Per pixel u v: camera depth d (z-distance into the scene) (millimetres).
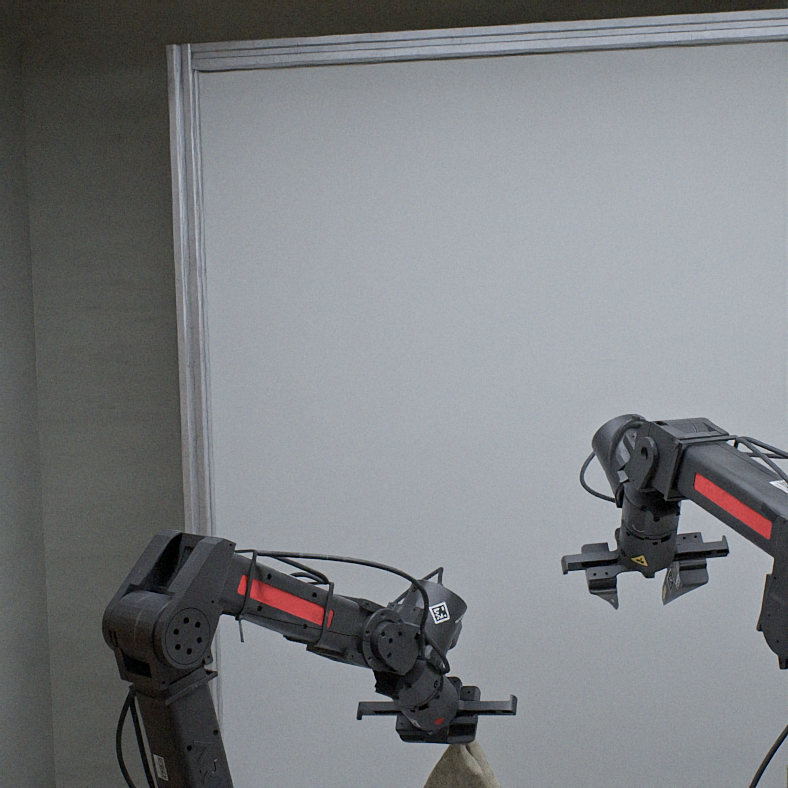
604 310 1931
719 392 1909
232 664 2076
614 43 1872
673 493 1585
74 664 2509
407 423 1997
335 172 1990
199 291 2013
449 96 1951
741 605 1925
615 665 1965
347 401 2012
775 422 1898
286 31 2353
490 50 1905
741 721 1936
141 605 1450
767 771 1935
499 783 2010
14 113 2417
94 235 2442
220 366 2045
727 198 1888
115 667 2495
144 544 2467
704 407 1914
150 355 2439
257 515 2051
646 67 1896
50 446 2486
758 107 1871
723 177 1887
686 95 1888
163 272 2424
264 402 2036
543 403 1957
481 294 1963
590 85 1912
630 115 1905
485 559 1990
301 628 1552
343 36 1943
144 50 2400
